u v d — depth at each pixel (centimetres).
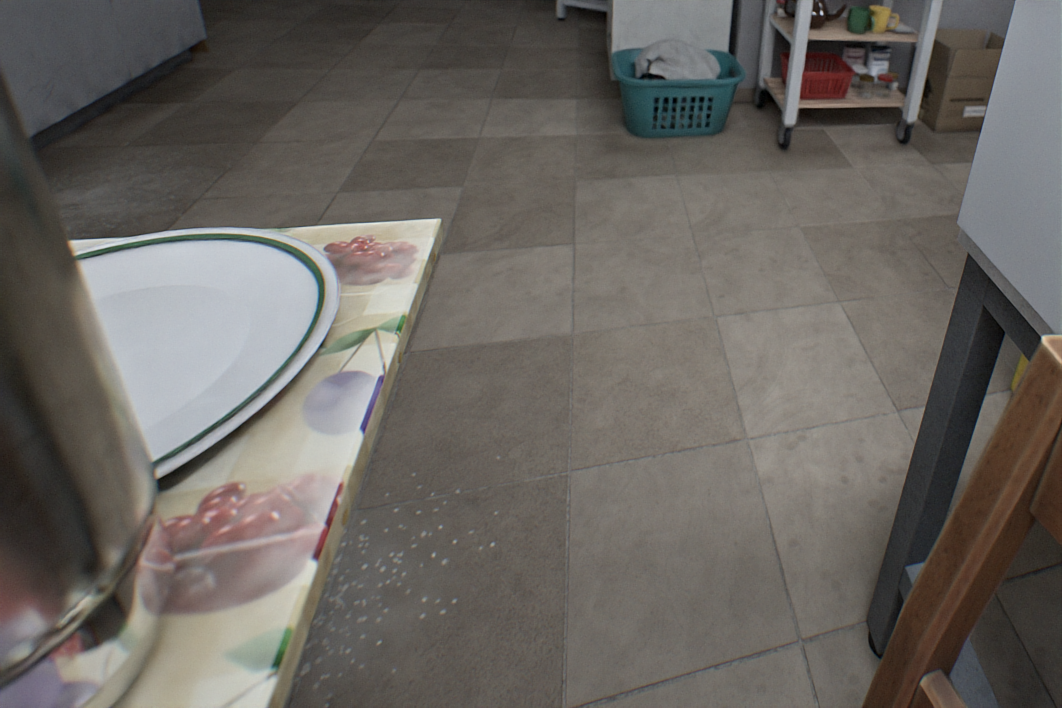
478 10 354.6
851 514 107.8
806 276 166.6
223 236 46.9
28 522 18.6
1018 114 57.5
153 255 45.0
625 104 226.6
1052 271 53.0
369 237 51.5
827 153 236.1
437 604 88.9
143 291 42.6
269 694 25.1
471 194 184.5
